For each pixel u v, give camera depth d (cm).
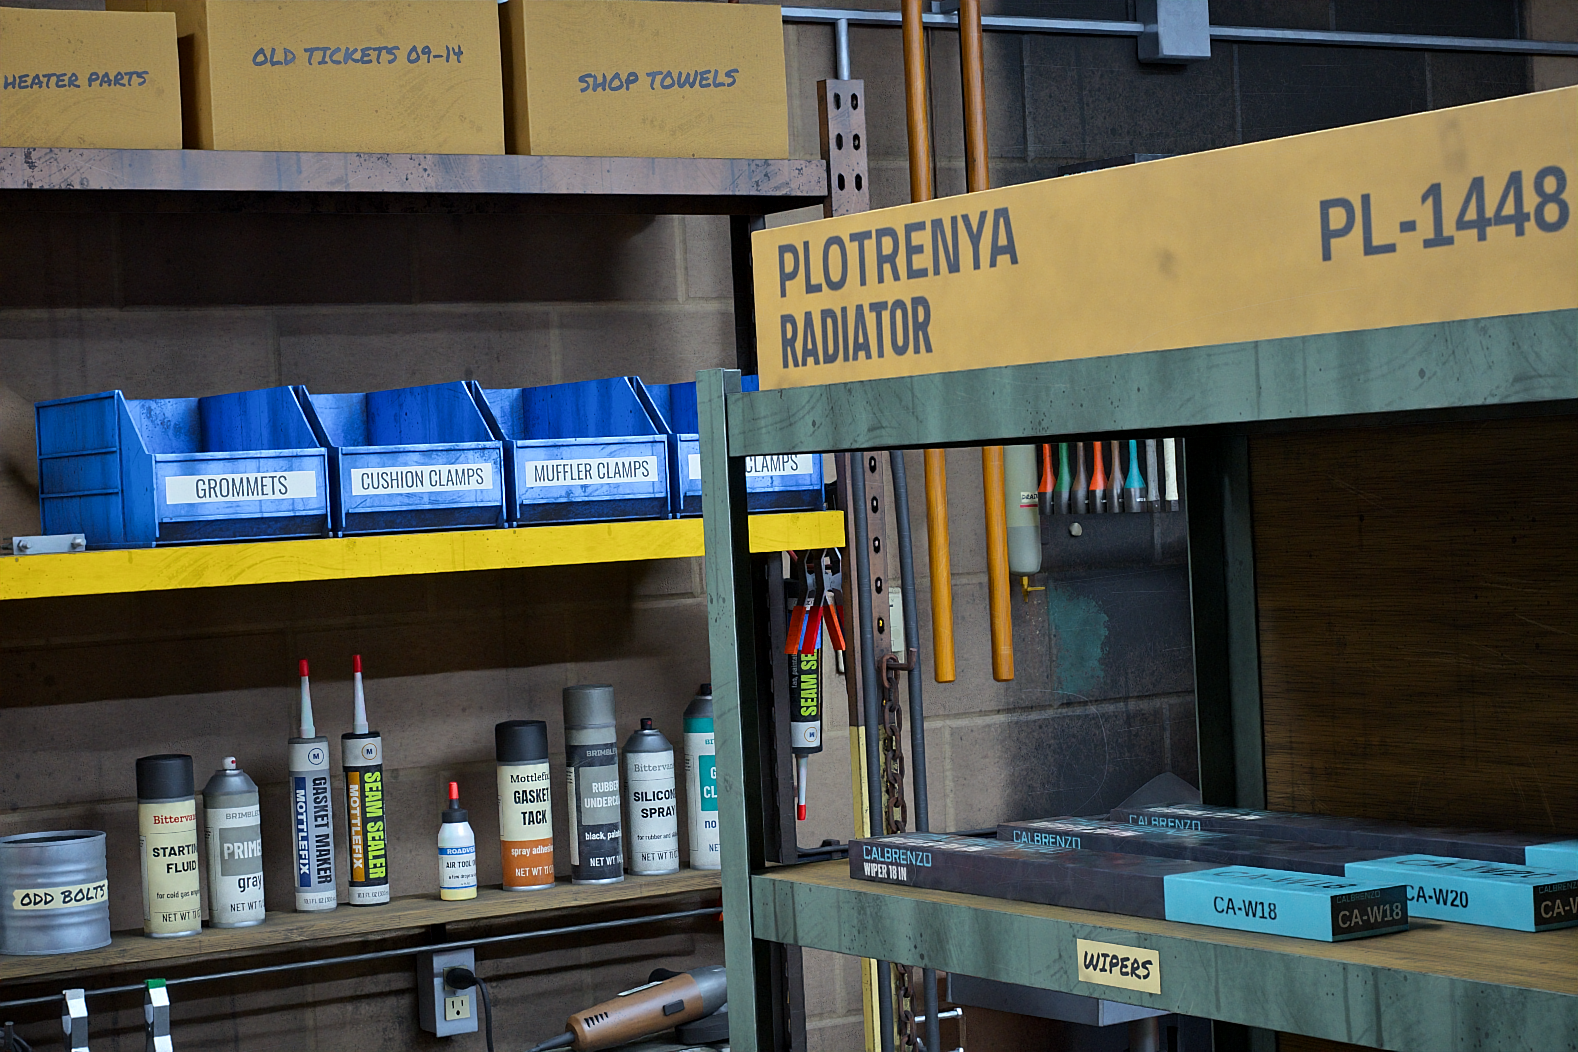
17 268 385.1
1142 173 189.3
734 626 228.7
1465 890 187.9
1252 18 491.5
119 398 356.9
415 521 367.9
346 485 362.0
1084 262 194.3
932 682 456.9
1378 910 185.3
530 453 374.8
